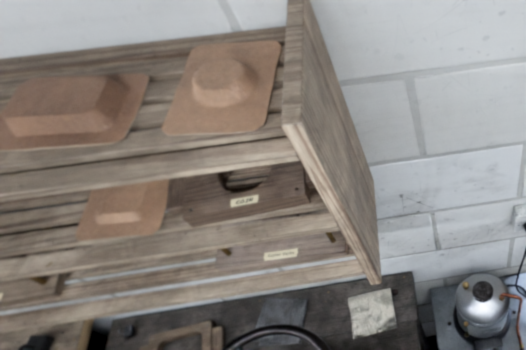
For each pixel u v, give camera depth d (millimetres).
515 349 1451
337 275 793
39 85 528
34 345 1207
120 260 626
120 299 774
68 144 510
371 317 1320
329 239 798
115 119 528
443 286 1586
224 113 532
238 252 801
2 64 583
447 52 719
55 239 643
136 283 789
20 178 489
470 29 689
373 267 782
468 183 1053
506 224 1261
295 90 484
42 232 649
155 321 1327
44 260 626
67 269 623
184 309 1345
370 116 812
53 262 624
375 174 961
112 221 651
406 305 1344
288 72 499
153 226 649
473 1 649
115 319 1352
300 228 648
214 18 605
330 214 660
